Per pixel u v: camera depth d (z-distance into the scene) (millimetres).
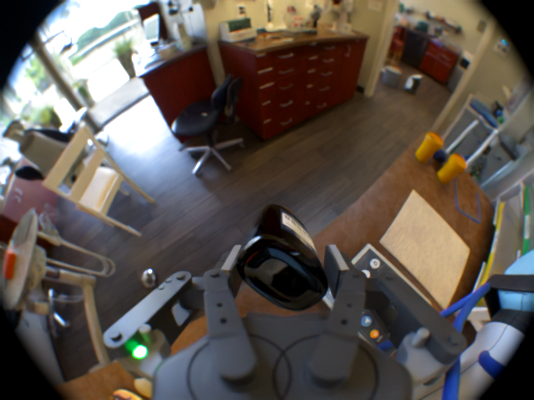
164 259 1167
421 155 348
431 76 2566
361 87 1966
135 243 1231
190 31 1129
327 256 121
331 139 1618
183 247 1208
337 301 61
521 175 356
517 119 197
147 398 154
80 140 635
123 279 1086
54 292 914
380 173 1409
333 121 1744
